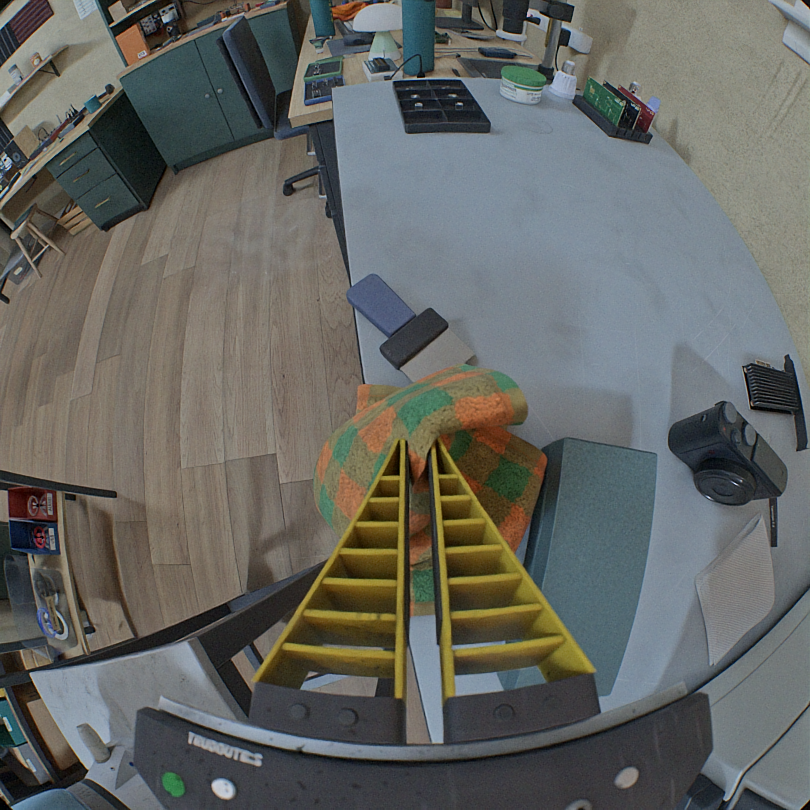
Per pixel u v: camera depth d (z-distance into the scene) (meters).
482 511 0.109
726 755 0.061
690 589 0.198
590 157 0.337
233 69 0.608
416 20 0.373
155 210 1.434
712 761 0.067
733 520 0.210
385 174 0.319
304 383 1.107
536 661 0.080
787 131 0.138
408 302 0.271
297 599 0.423
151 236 1.368
